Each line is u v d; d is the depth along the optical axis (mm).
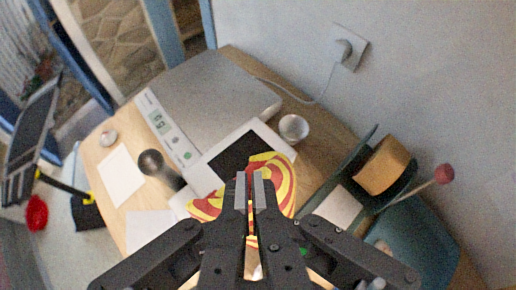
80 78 941
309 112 494
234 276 52
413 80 272
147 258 58
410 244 341
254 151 356
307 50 424
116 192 378
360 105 415
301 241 78
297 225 84
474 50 144
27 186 389
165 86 452
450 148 274
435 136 294
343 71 389
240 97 437
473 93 183
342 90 428
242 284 54
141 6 1010
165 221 361
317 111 497
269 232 75
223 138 388
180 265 76
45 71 1657
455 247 299
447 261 307
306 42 409
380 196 339
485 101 168
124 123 465
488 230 235
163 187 393
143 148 433
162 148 435
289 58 489
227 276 51
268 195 105
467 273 280
